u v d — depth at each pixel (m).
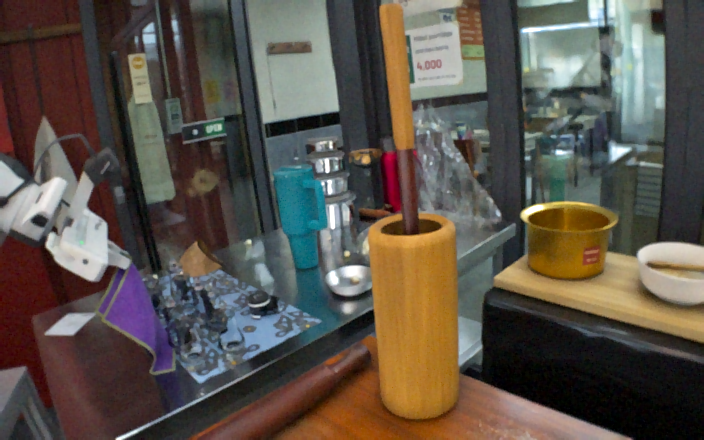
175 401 0.650
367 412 0.579
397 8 0.440
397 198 1.475
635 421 0.560
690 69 0.880
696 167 0.936
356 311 0.882
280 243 1.342
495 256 1.289
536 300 0.692
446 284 0.501
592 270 0.683
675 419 0.508
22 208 0.548
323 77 3.473
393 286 0.500
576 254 0.673
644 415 0.546
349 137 1.661
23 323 1.733
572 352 0.622
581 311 0.635
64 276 1.959
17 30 1.628
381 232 0.541
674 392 0.504
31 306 1.753
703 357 0.470
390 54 0.457
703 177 0.929
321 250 1.243
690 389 0.486
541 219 0.801
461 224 1.314
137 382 0.705
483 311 0.737
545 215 0.802
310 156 1.408
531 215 0.784
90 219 0.697
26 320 1.742
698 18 0.826
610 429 0.595
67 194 1.776
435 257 0.484
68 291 1.980
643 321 0.557
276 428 0.542
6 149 1.599
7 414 0.695
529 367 0.688
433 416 0.545
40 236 0.571
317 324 0.849
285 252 1.261
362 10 1.606
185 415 0.637
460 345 1.327
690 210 0.975
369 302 0.912
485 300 0.731
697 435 0.483
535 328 0.666
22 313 1.727
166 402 0.649
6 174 0.545
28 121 1.743
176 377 0.715
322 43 3.411
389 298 0.509
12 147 1.615
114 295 0.664
